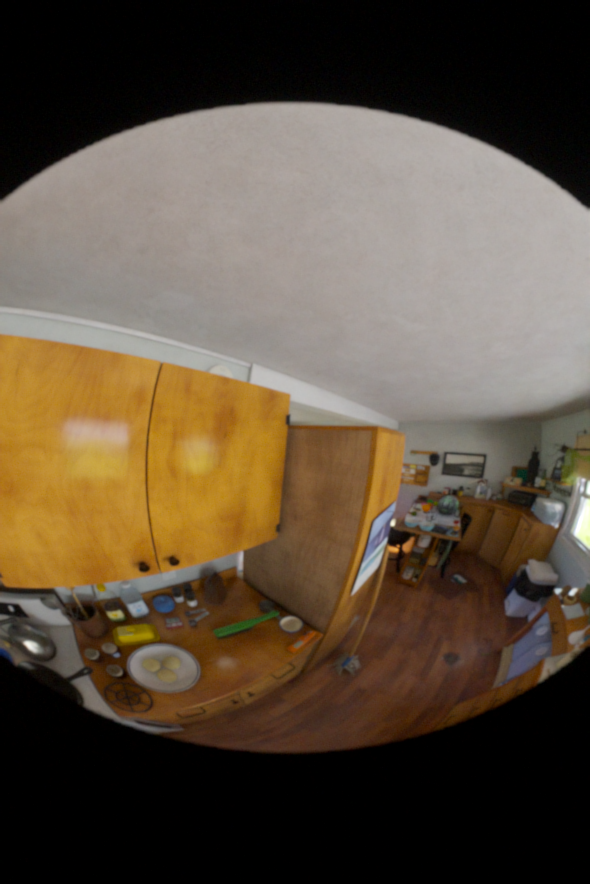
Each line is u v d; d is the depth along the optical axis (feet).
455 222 0.346
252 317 1.725
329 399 4.758
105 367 1.005
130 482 1.155
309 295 1.337
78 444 0.902
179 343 2.228
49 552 0.585
